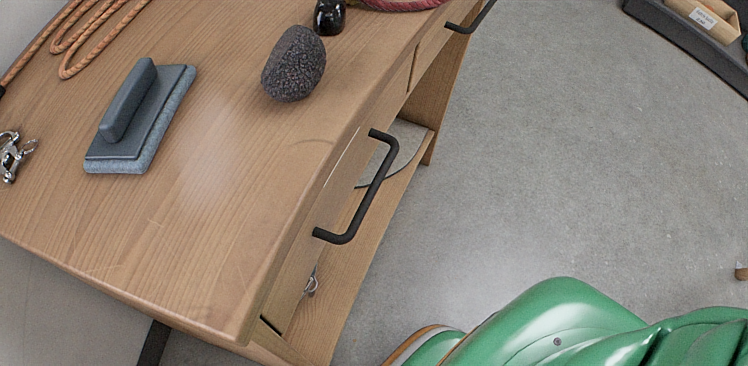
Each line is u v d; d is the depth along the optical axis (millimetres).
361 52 273
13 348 301
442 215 1119
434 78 780
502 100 1238
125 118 174
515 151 1229
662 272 1378
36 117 150
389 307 1040
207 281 220
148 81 181
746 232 1593
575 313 282
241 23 234
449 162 1145
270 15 245
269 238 238
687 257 1433
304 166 250
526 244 1201
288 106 248
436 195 1119
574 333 276
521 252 1192
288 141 247
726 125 1675
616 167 1368
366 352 1007
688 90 1612
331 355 821
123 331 624
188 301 215
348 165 365
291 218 245
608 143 1373
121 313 600
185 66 201
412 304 1063
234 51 232
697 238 1468
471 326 1113
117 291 195
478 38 1241
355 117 270
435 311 1083
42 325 365
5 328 275
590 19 1463
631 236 1348
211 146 225
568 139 1310
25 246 158
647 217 1387
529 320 269
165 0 201
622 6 1566
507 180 1206
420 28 297
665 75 1569
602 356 203
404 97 459
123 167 188
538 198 1236
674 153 1494
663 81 1555
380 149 896
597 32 1461
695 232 1468
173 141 213
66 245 176
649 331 213
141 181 203
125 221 198
